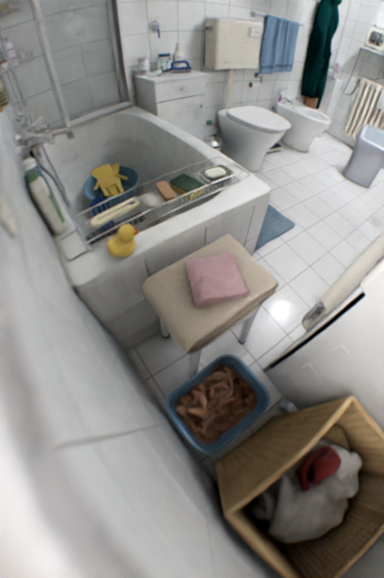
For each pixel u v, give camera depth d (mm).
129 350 1028
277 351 1031
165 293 617
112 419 270
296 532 341
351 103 1887
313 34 1282
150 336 1065
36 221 480
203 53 1179
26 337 178
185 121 1290
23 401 62
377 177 1897
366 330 388
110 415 274
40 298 273
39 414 67
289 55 1372
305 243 1369
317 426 424
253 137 1419
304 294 1185
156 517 164
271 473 367
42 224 548
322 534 337
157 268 707
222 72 1368
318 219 1489
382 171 1987
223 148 1785
